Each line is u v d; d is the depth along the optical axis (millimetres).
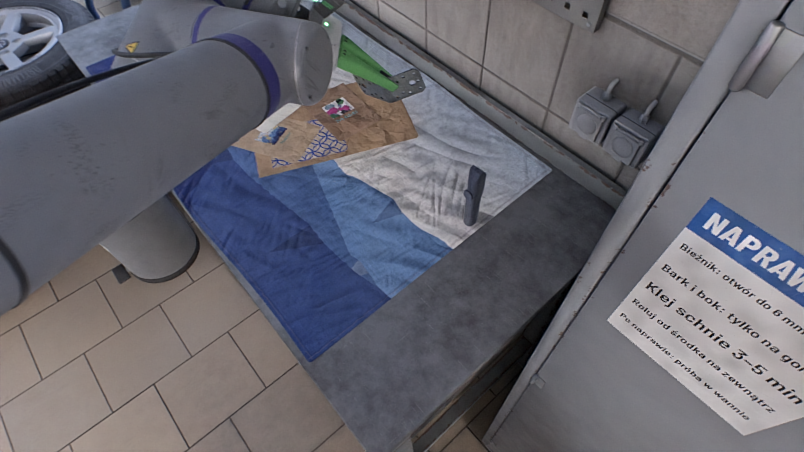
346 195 1005
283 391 1633
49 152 290
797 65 258
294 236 947
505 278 891
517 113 1090
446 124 1125
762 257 342
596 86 874
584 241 937
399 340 824
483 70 1096
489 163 1054
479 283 886
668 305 450
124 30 1352
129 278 1849
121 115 337
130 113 343
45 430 1566
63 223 289
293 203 994
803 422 404
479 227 956
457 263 910
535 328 1435
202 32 537
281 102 523
